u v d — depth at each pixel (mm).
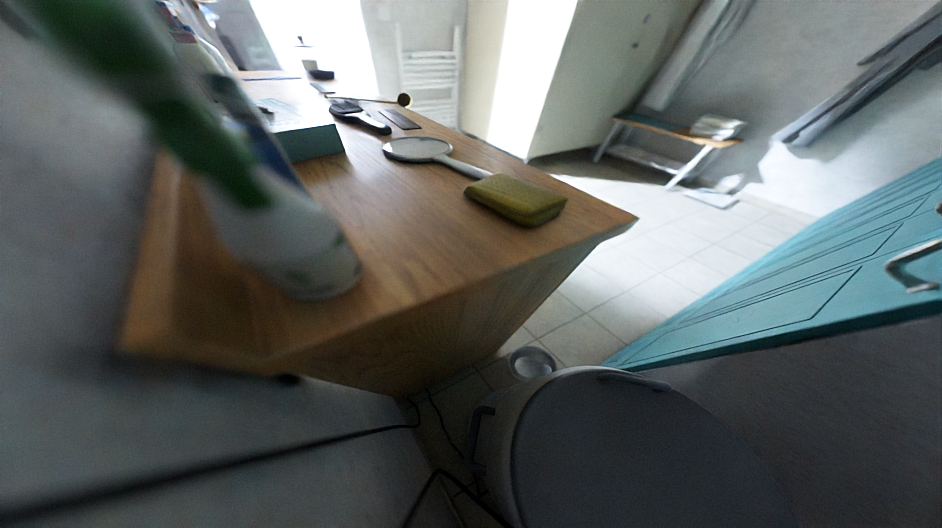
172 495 102
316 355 183
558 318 1096
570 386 375
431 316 259
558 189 336
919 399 262
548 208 264
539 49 1516
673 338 629
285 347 162
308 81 797
